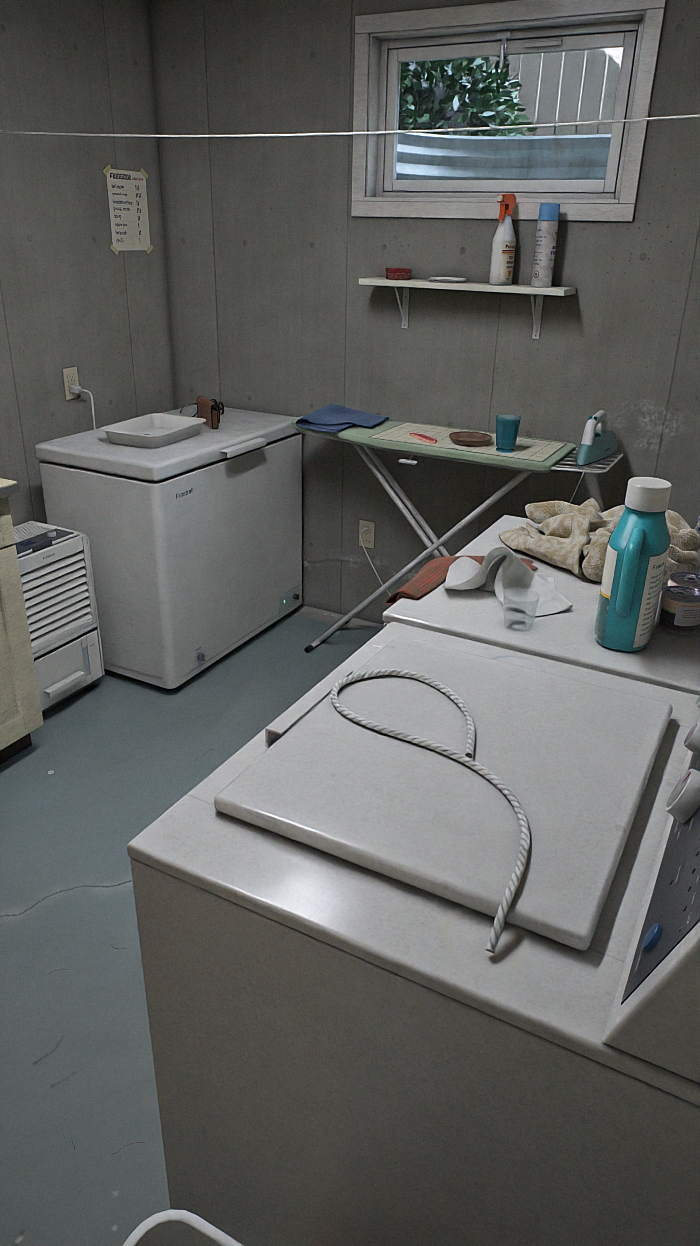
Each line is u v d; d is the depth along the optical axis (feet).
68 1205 4.730
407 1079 2.770
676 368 8.853
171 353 11.854
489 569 5.290
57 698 9.345
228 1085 3.313
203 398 10.488
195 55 10.088
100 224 10.211
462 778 3.324
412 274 9.818
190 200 10.837
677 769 3.561
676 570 5.416
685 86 7.922
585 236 8.800
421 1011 2.614
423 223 9.542
